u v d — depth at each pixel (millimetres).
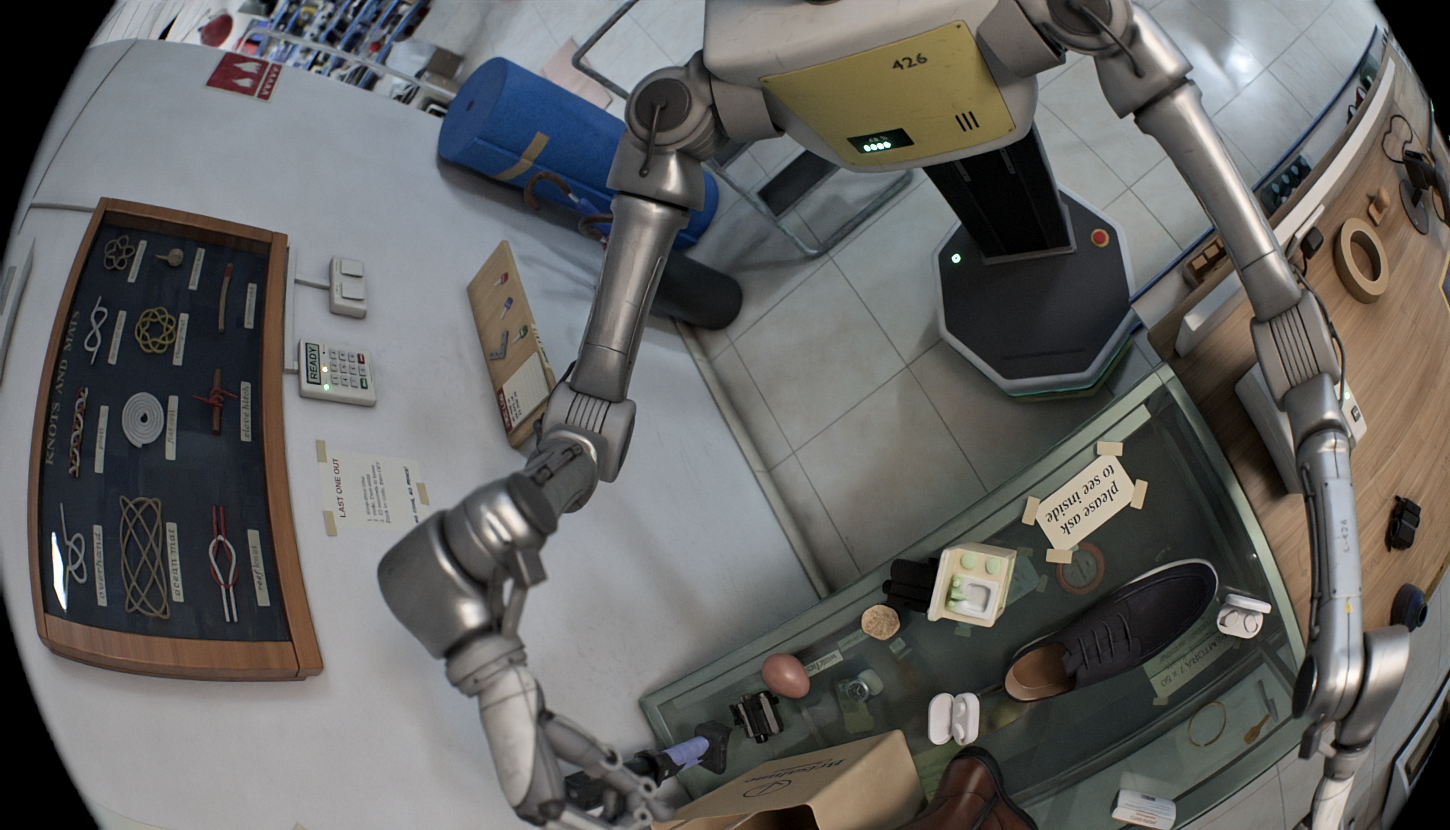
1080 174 1568
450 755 751
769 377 2105
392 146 1522
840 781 635
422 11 4941
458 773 740
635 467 1567
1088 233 1328
